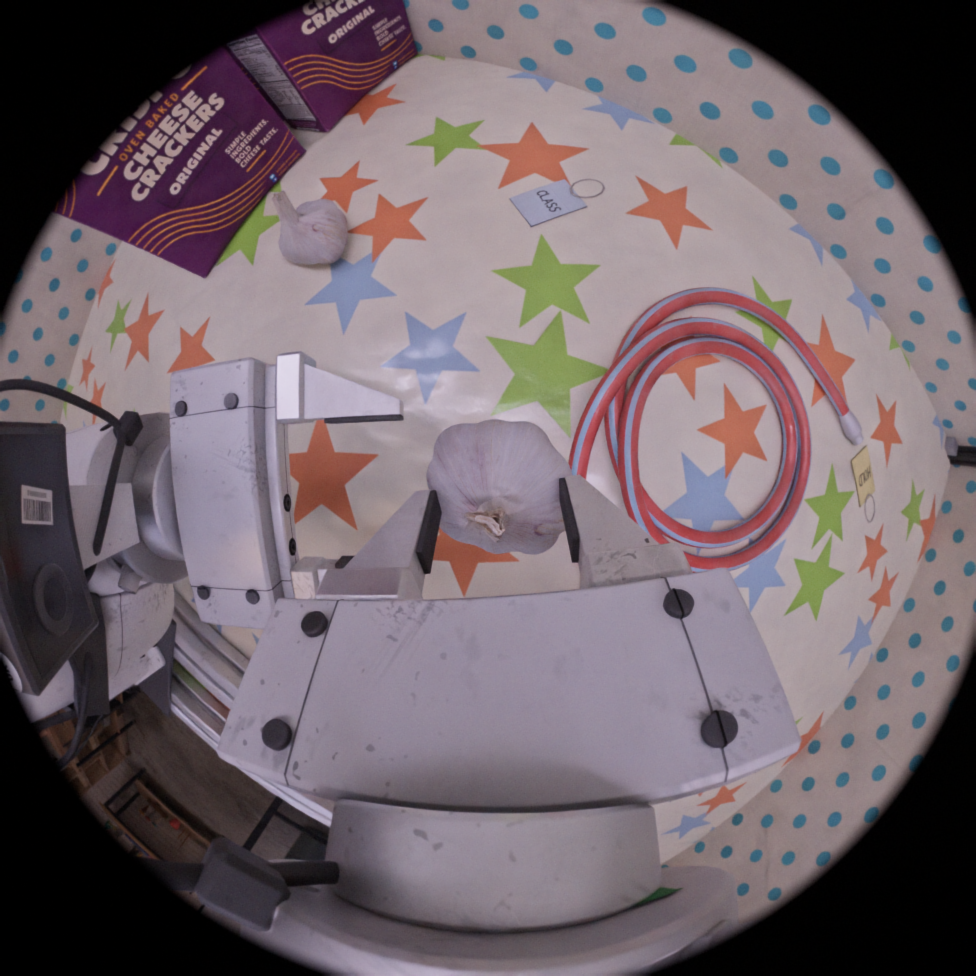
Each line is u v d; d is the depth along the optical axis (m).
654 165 0.202
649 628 0.057
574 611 0.063
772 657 0.241
